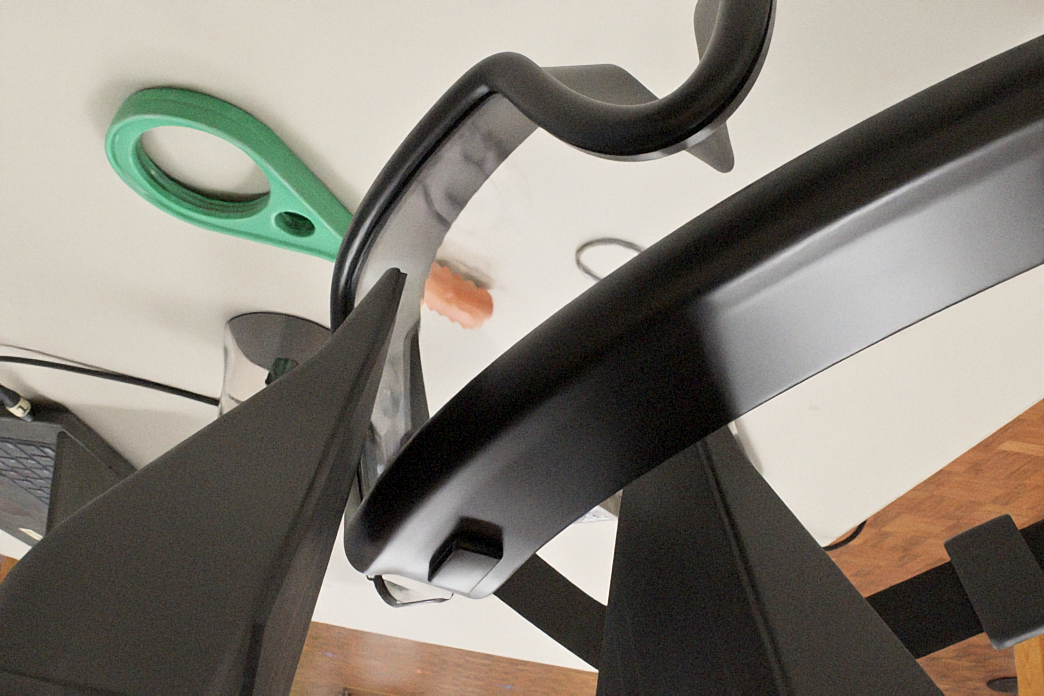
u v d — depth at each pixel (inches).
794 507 20.04
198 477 3.29
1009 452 78.04
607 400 4.15
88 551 2.85
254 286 15.18
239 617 2.80
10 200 13.99
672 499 4.58
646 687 4.35
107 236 14.50
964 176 3.44
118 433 22.81
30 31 10.61
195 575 2.90
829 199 3.49
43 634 2.55
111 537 2.93
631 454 4.39
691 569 4.16
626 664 4.67
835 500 19.35
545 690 232.59
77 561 2.81
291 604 3.50
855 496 19.00
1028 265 3.75
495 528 4.81
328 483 3.65
